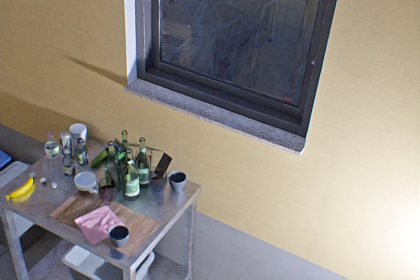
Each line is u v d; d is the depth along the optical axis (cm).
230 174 245.7
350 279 242.4
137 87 246.7
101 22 235.9
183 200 247.6
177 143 252.6
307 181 224.5
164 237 298.9
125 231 223.8
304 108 221.6
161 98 240.4
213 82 238.9
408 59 175.0
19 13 260.4
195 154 250.4
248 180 241.9
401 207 207.5
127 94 252.1
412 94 180.7
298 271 257.4
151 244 225.3
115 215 236.9
